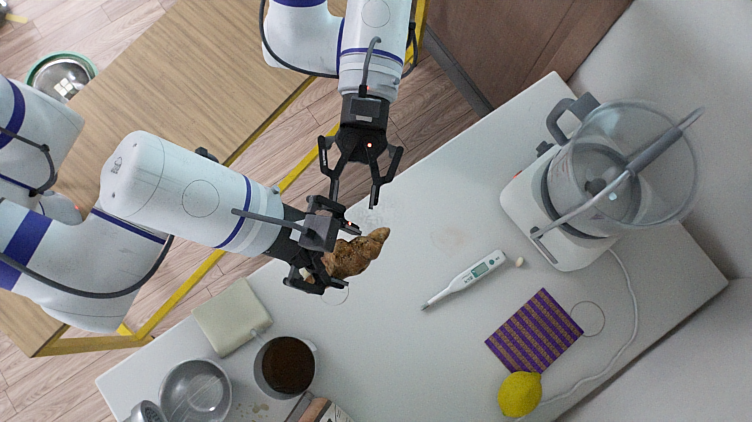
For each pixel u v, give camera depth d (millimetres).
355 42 761
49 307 621
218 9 1291
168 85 1249
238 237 622
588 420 963
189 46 1270
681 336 1037
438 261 1083
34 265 596
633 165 742
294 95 1272
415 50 857
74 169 1205
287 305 1061
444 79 1944
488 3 1535
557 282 1078
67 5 1984
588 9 1014
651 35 933
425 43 1972
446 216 1103
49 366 1722
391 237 1092
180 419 986
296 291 1067
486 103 1927
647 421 822
